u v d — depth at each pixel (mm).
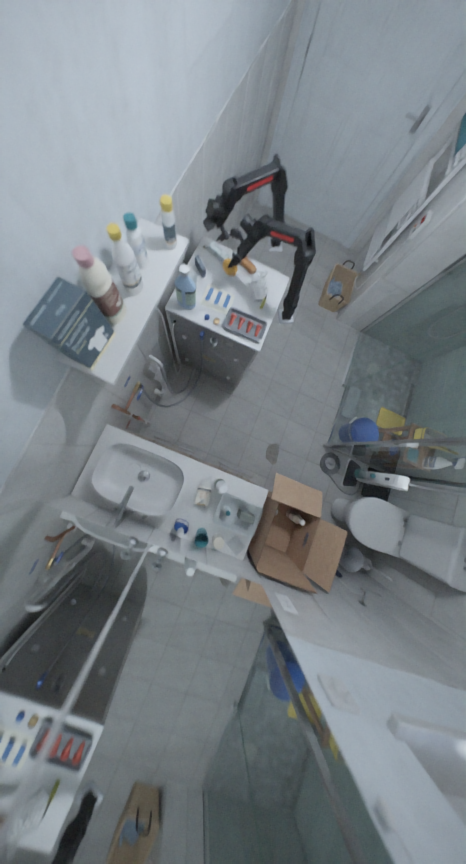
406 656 907
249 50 1020
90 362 686
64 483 1071
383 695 652
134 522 1154
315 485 2106
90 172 555
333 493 2119
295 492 1391
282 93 1649
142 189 758
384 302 1960
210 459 2009
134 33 500
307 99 1633
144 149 689
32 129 407
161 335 1504
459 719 663
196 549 1137
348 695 584
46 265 551
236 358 1484
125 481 1184
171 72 653
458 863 330
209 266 1314
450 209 1256
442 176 1466
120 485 1176
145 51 546
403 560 1797
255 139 1646
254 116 1429
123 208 714
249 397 2131
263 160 2077
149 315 766
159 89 640
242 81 1077
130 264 650
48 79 395
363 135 1696
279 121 1789
